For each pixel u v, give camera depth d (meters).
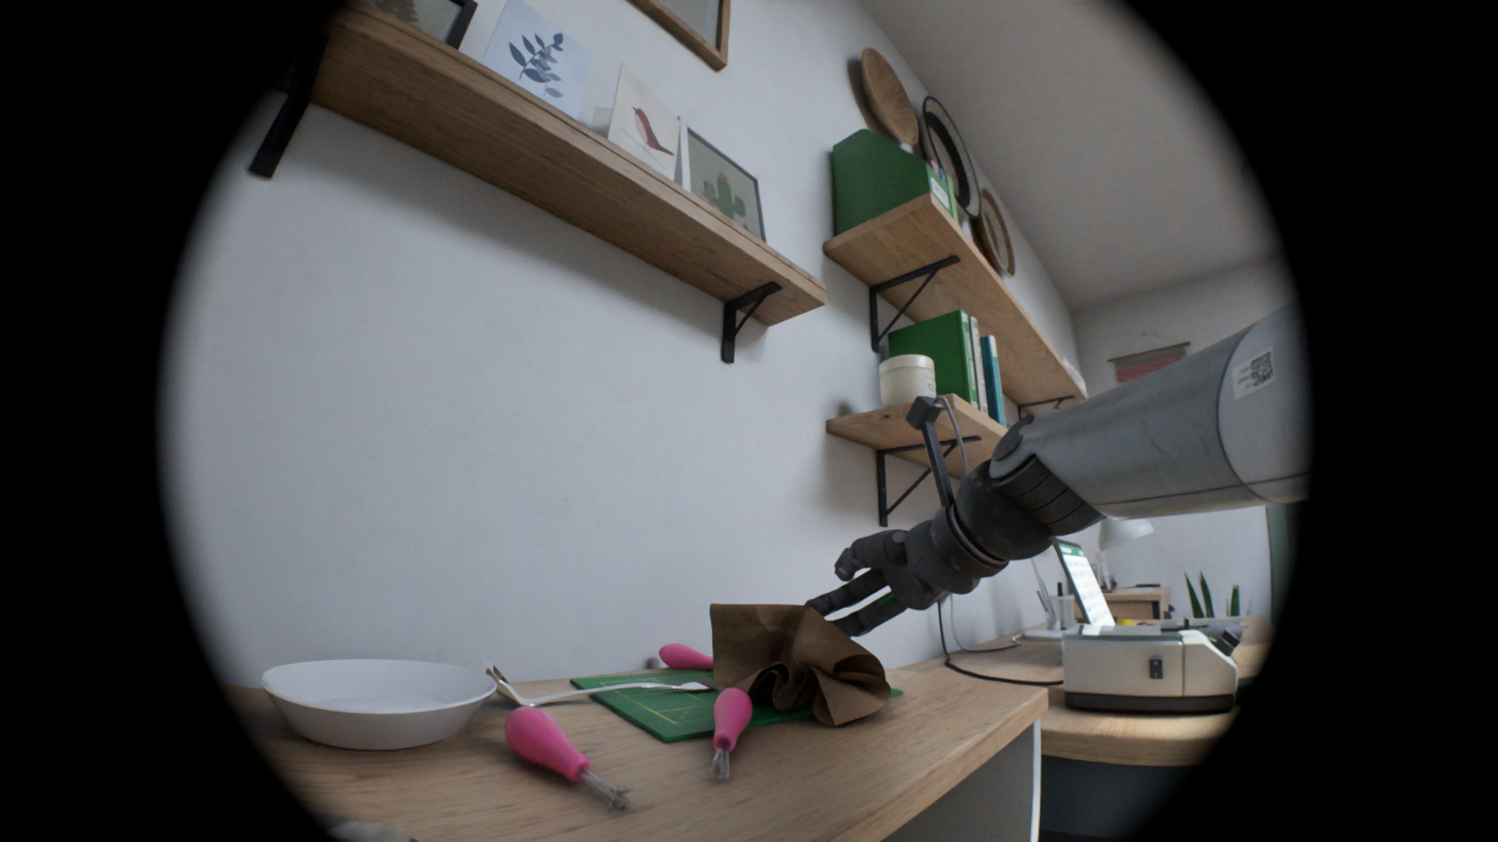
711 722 0.331
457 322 0.455
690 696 0.398
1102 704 0.529
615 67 0.651
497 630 0.434
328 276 0.381
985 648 1.065
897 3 1.434
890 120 1.359
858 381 0.967
